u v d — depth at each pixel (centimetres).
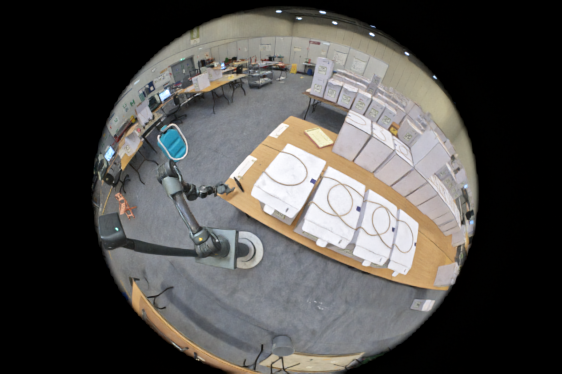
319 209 60.3
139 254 113.5
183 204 51.6
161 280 107.5
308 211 59.5
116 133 202.7
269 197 61.7
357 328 98.4
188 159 203.8
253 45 401.1
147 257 117.1
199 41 263.4
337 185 66.7
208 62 527.0
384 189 119.7
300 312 118.5
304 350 82.3
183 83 239.3
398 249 52.2
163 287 102.6
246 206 101.6
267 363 60.3
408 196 113.2
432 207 92.9
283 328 105.2
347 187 66.7
